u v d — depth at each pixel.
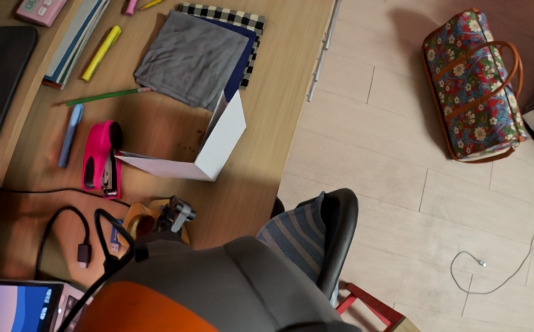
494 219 1.228
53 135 0.533
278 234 0.402
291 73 0.551
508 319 1.150
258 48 0.560
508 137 0.981
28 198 0.513
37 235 0.501
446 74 1.198
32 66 0.445
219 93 0.538
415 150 1.279
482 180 1.257
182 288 0.149
